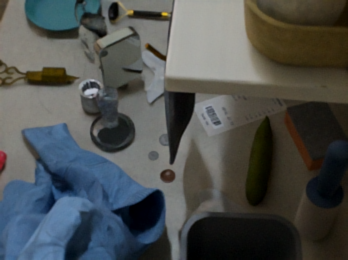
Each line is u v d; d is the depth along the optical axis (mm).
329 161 753
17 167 978
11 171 973
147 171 970
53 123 1029
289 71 470
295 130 979
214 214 716
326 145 948
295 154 986
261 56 480
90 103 1014
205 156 986
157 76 1076
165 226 912
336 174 765
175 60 478
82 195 900
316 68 471
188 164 977
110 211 795
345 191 944
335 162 745
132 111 1042
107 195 889
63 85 1078
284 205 931
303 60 460
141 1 1204
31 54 1123
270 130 986
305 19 441
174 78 469
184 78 469
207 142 1002
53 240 615
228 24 501
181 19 505
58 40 1144
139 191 826
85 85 1024
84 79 1086
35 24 1133
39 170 924
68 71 1098
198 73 470
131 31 976
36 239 628
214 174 965
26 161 984
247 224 726
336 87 461
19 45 1137
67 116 1037
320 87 462
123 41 970
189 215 923
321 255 882
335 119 978
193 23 502
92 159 927
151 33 1152
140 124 1025
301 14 439
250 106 1045
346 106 1043
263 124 994
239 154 987
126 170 972
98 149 996
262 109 1041
